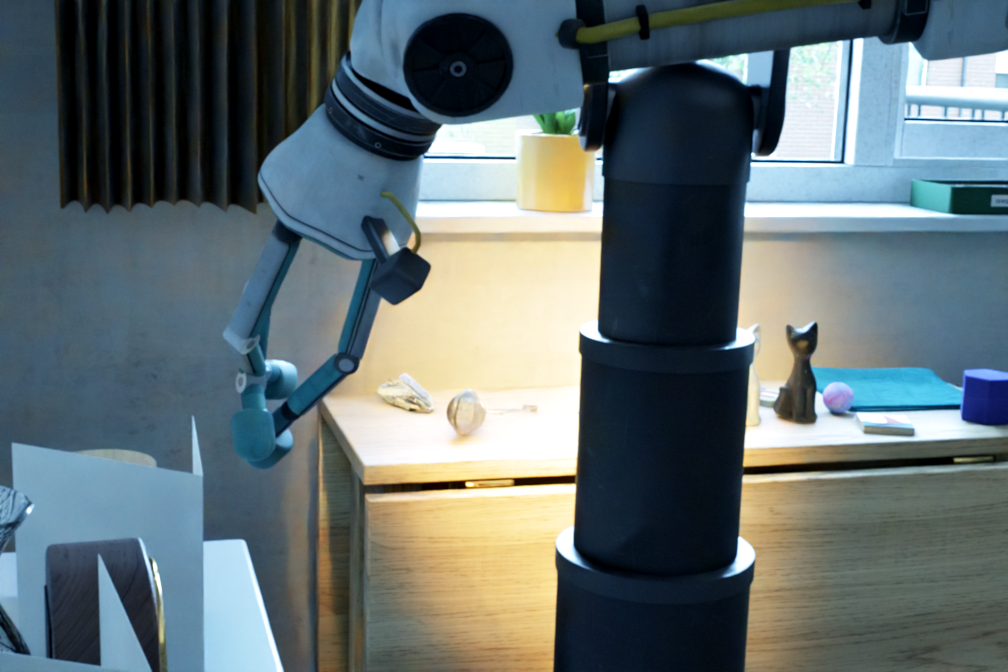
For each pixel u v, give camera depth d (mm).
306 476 1881
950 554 1602
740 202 963
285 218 722
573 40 601
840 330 2046
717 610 985
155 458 1824
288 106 1731
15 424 1770
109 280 1766
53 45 1695
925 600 1606
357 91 698
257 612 998
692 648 982
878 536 1573
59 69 1576
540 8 599
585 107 949
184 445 1830
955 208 2021
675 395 954
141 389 1802
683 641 979
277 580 1899
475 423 1530
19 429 1772
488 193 2004
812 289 2021
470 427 1532
